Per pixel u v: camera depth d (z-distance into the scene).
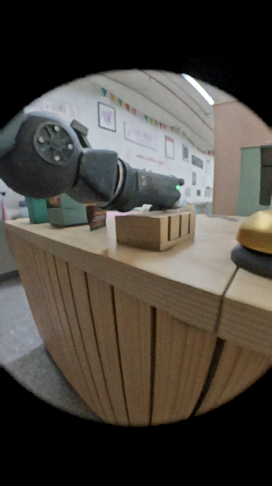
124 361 0.233
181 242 0.219
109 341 0.252
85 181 0.137
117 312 0.210
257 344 0.083
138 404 0.246
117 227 0.223
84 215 0.446
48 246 0.301
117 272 0.163
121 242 0.224
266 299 0.084
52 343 0.692
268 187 0.335
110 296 0.214
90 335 0.303
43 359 0.940
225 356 0.116
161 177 0.223
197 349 0.133
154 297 0.134
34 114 0.094
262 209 1.251
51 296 0.442
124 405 0.297
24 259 0.637
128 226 0.207
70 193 0.171
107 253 0.181
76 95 2.291
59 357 0.681
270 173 0.312
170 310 0.125
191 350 0.138
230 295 0.092
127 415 0.315
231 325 0.093
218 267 0.132
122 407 0.310
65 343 0.486
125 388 0.261
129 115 3.223
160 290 0.128
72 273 0.286
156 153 4.127
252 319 0.084
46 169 0.106
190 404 0.155
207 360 0.128
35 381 0.774
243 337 0.089
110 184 0.153
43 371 0.853
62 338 0.496
